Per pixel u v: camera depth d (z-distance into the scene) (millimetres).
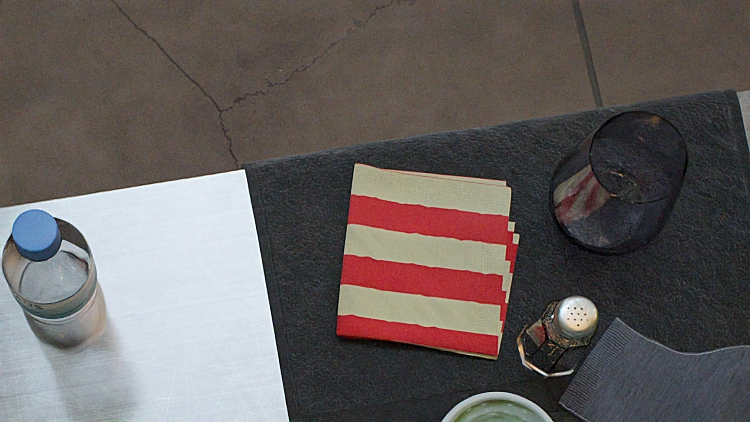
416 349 1011
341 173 1040
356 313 1008
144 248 1036
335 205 1037
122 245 1037
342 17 1965
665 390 997
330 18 1965
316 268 1026
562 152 1041
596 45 1948
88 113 1941
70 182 1918
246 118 1934
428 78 1942
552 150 1042
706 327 1010
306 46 1956
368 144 1050
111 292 1029
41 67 1957
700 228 1027
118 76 1952
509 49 1949
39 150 1930
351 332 1003
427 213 1030
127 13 1973
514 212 1033
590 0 1963
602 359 1004
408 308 1013
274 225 1034
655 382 999
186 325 1023
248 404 1008
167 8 1974
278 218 1035
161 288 1029
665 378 999
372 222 1025
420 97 1936
